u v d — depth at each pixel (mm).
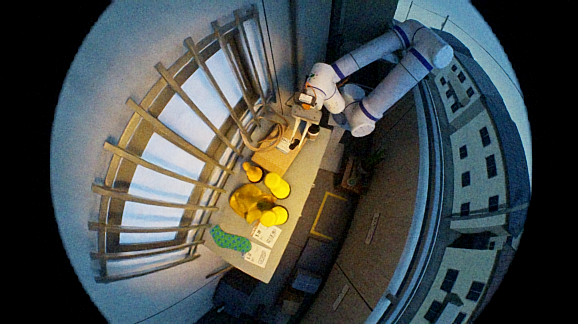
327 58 1950
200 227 528
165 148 352
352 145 1834
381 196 1011
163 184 378
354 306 550
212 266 838
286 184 653
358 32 2338
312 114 498
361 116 693
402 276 447
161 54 184
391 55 1180
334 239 1467
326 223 1538
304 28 626
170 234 440
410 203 618
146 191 306
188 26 197
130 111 177
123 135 159
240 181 719
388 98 529
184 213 507
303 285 1135
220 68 468
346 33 2518
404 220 610
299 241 1489
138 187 272
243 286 1083
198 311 669
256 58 552
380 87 535
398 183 826
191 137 489
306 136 780
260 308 1148
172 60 225
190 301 558
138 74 155
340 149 1812
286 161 713
